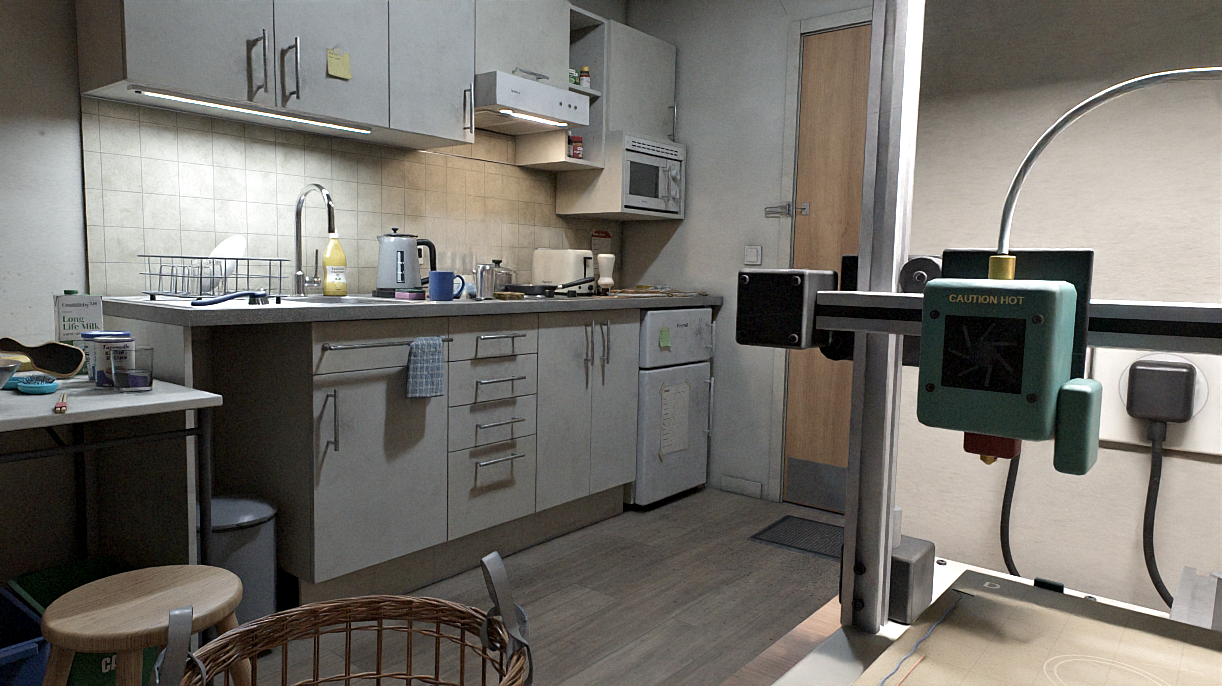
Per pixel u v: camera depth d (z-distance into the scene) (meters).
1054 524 0.609
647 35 3.541
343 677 1.313
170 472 1.922
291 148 2.600
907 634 0.313
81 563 1.921
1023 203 0.609
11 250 2.052
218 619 1.322
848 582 0.434
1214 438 0.538
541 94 2.897
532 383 2.747
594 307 2.928
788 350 3.455
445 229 3.118
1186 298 0.550
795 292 0.409
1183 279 0.551
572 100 3.029
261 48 2.196
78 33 2.118
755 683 0.473
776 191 3.447
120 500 2.133
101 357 1.709
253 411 2.305
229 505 2.068
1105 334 0.333
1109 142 0.573
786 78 3.374
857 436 0.425
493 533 2.747
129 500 2.093
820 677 0.380
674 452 3.429
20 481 2.105
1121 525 0.582
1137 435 0.565
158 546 1.992
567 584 2.560
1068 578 0.605
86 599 1.347
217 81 2.111
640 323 3.236
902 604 0.438
